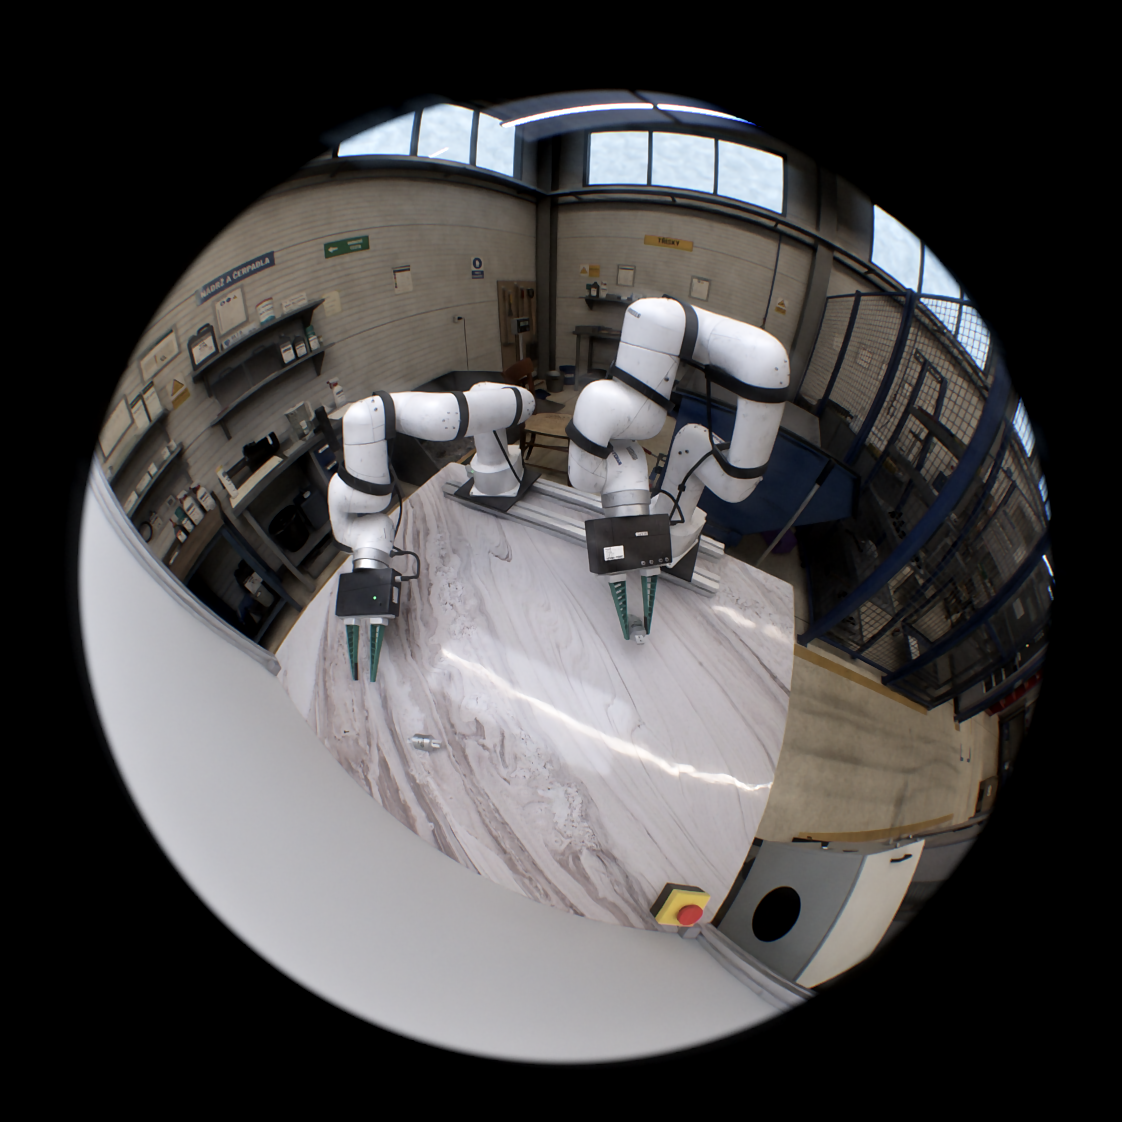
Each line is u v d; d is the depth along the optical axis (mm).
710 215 995
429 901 153
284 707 350
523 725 442
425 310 1619
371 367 1554
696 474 420
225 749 115
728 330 204
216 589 945
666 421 2936
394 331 1517
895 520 871
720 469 357
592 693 478
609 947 147
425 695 460
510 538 684
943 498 362
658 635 545
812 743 992
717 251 1409
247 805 85
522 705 463
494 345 2647
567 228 1744
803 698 1154
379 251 816
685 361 287
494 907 196
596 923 213
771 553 1772
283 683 422
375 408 321
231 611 1052
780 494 1066
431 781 369
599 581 617
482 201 964
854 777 790
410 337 1692
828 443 1479
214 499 787
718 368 255
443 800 351
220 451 718
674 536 540
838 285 855
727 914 378
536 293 2608
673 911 198
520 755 411
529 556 653
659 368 261
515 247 1789
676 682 488
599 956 124
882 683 1101
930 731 706
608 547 410
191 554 536
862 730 955
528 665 506
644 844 316
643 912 228
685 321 217
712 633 546
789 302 1479
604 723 447
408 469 1985
